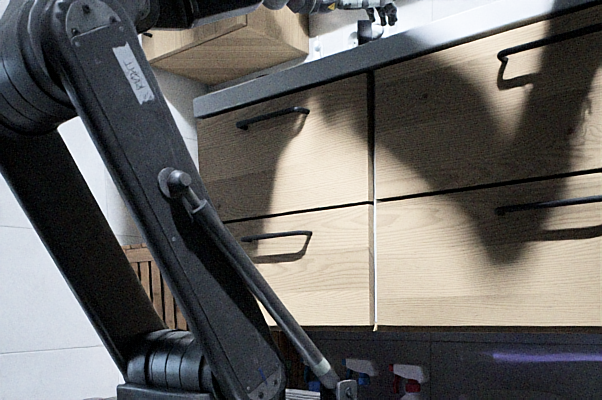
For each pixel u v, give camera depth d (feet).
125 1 2.372
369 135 3.739
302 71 3.938
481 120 3.296
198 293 2.553
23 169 2.854
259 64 5.896
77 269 3.068
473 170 3.356
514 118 3.191
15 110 2.468
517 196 3.232
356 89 3.727
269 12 5.255
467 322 3.487
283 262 4.238
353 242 3.877
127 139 2.283
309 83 3.924
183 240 2.482
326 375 2.983
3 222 5.016
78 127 5.445
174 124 2.417
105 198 5.694
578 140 3.021
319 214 4.007
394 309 3.760
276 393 2.901
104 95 2.208
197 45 5.442
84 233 3.076
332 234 3.965
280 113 3.953
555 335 4.675
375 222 3.839
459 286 3.489
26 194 2.875
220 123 4.427
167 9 3.752
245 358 2.748
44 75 2.191
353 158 3.800
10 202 5.046
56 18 2.080
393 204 3.674
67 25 2.102
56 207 2.972
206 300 2.582
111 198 5.740
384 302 3.796
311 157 3.988
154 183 2.373
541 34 3.062
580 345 4.576
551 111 3.079
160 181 2.377
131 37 2.263
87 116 2.212
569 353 4.630
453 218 3.459
